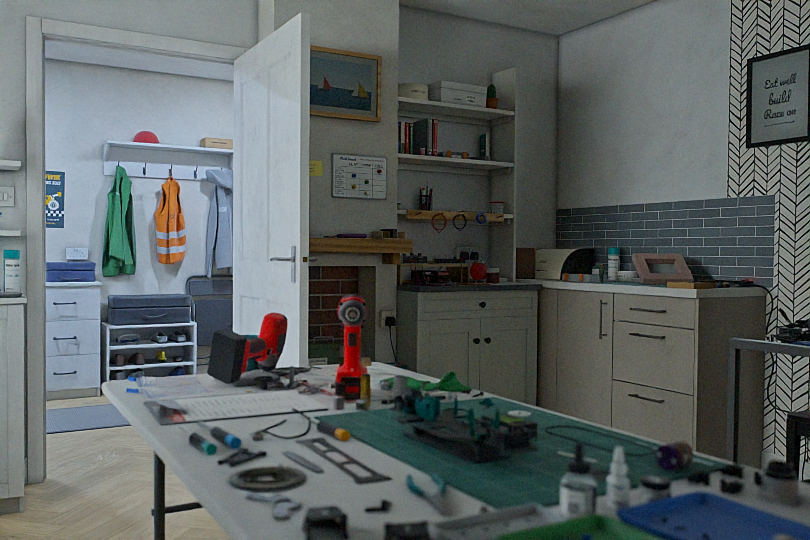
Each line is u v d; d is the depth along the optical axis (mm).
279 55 3222
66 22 3399
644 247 4235
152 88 5904
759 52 3612
